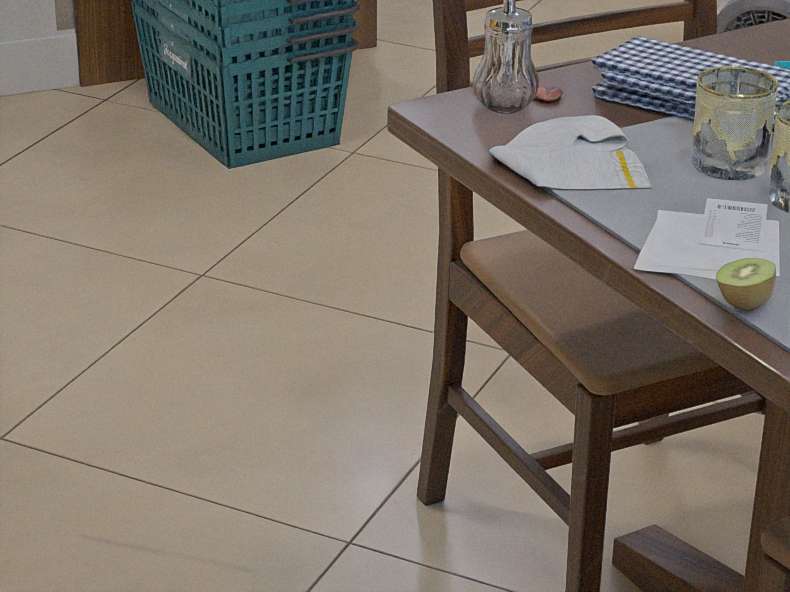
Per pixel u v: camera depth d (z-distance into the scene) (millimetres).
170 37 3796
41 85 4084
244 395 2992
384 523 2690
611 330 2258
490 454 2851
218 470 2804
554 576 2585
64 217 3547
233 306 3249
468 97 2140
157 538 2652
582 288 2351
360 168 3758
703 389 2259
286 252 3431
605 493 2257
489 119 2085
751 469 2824
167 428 2904
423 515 2709
